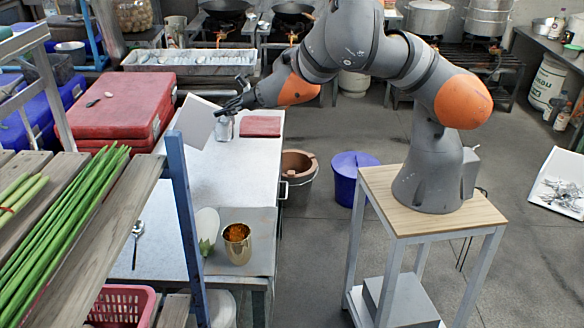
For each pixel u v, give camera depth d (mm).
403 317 1652
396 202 1374
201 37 4201
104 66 2292
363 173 1516
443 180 1286
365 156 2612
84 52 2297
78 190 585
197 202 1381
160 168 700
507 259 2263
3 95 1772
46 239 494
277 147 1687
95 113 1706
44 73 1104
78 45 2346
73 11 3524
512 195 2750
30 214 594
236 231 1157
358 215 1636
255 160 1603
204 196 1409
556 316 1958
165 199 1392
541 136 3436
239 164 1578
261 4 3998
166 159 730
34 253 474
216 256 1175
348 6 936
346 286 1865
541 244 2364
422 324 1641
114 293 826
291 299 2022
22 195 608
